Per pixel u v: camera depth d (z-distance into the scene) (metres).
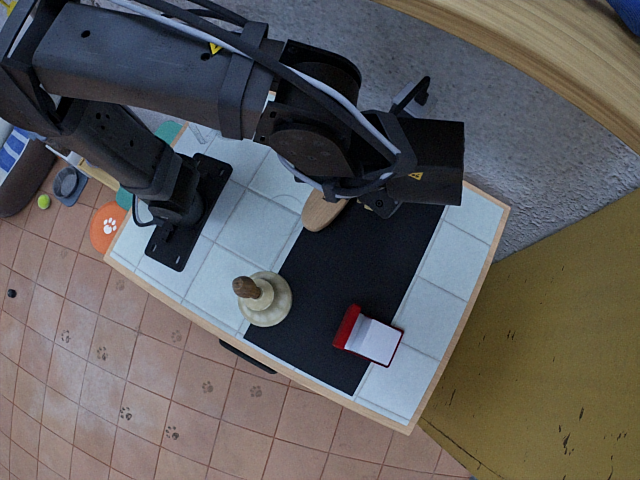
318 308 0.579
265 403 1.301
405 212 0.611
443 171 0.271
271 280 0.564
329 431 1.278
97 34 0.199
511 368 0.539
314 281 0.588
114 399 1.292
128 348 1.338
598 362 0.333
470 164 0.605
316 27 0.479
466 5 0.168
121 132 0.350
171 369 1.324
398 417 0.544
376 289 0.585
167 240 0.592
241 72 0.220
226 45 0.217
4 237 1.437
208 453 1.255
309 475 1.240
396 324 0.575
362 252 0.597
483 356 0.674
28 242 1.430
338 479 1.236
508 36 0.165
